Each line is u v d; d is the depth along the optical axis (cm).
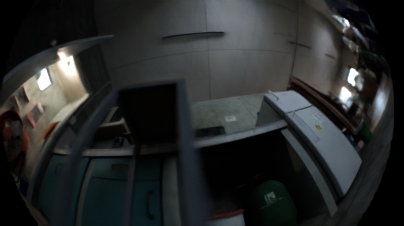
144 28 167.6
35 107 71.2
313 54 232.9
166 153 64.2
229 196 81.4
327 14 113.4
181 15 165.6
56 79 132.7
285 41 210.2
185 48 204.4
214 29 188.9
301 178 46.6
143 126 58.4
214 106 193.1
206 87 261.0
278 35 201.1
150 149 65.3
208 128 152.8
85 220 22.6
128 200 33.8
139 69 212.0
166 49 199.6
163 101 51.8
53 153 53.8
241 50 219.6
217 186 90.6
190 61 221.3
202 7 160.5
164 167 58.4
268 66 248.3
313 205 29.8
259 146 77.6
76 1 56.4
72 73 148.7
